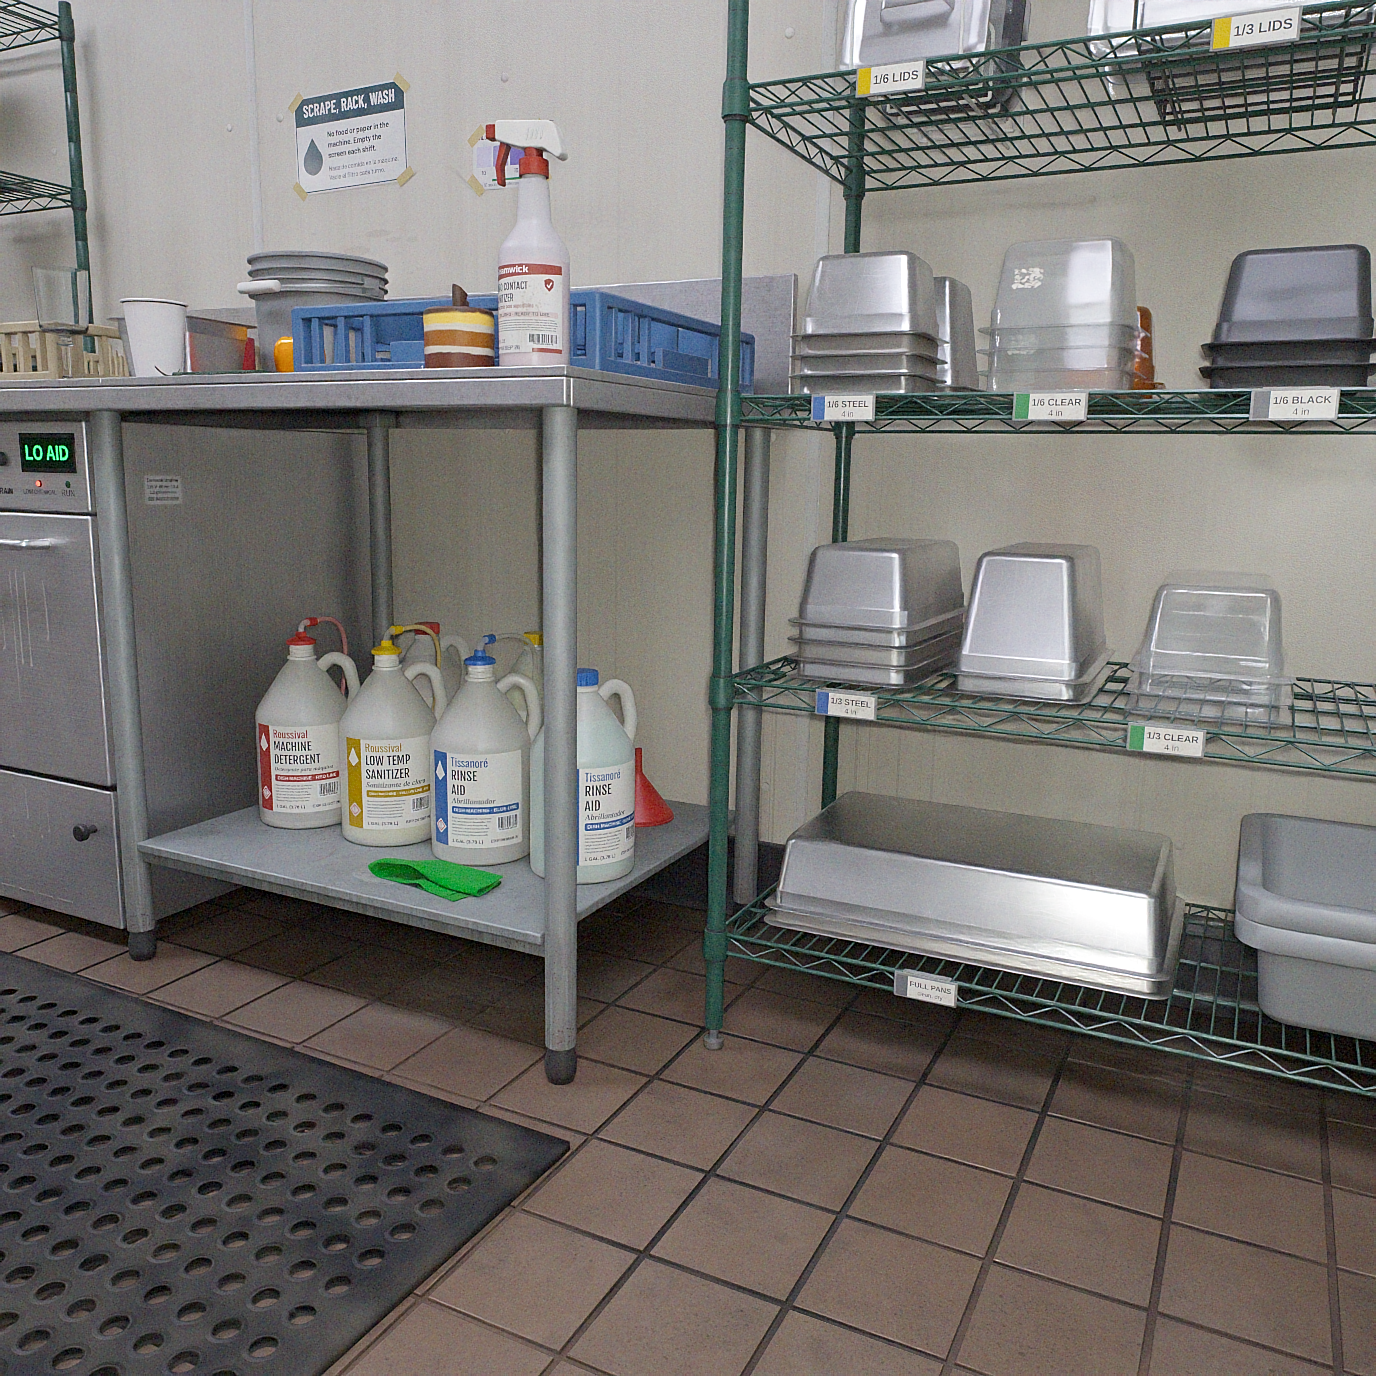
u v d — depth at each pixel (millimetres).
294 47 2265
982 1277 1169
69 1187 1262
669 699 2111
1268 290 1229
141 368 1658
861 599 1490
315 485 2172
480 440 2210
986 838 1607
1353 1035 1305
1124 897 1419
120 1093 1450
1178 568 1695
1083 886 1441
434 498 2280
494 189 2112
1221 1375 1042
